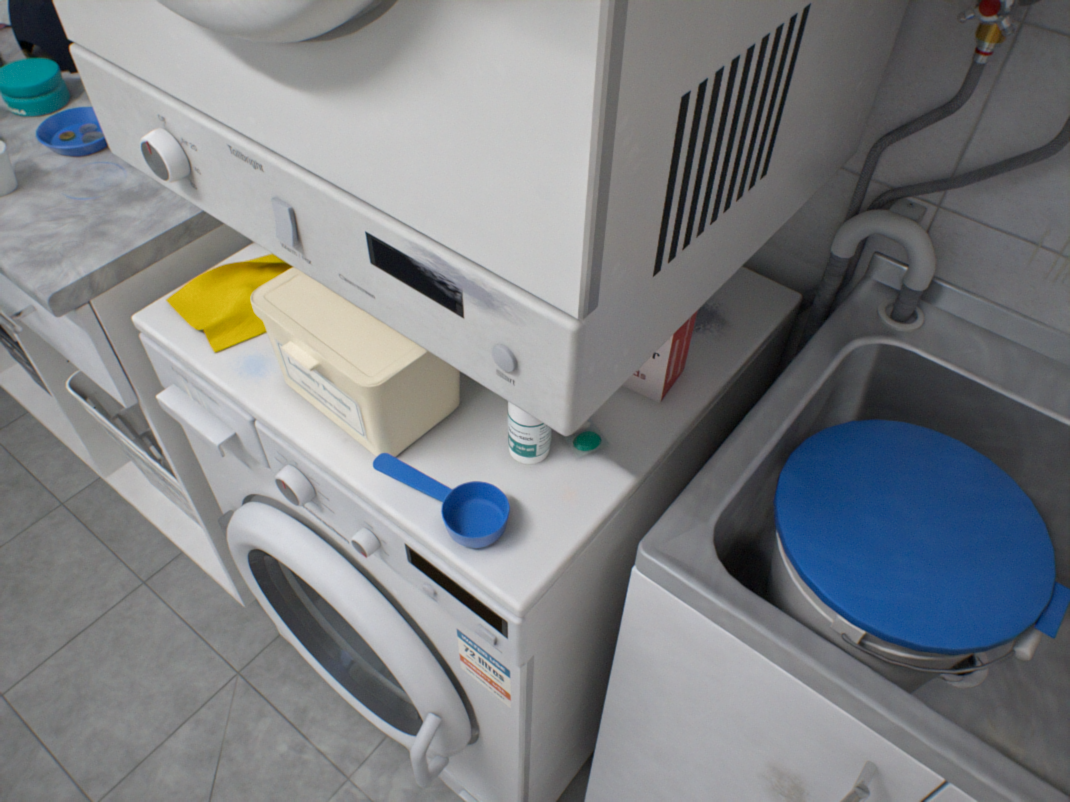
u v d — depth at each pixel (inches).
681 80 19.39
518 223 20.71
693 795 39.53
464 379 36.68
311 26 19.26
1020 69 30.79
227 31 20.92
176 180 30.52
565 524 31.82
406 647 38.45
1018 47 30.42
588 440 33.94
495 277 22.72
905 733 25.66
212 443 38.48
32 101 45.89
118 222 40.43
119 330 40.72
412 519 31.85
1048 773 35.09
